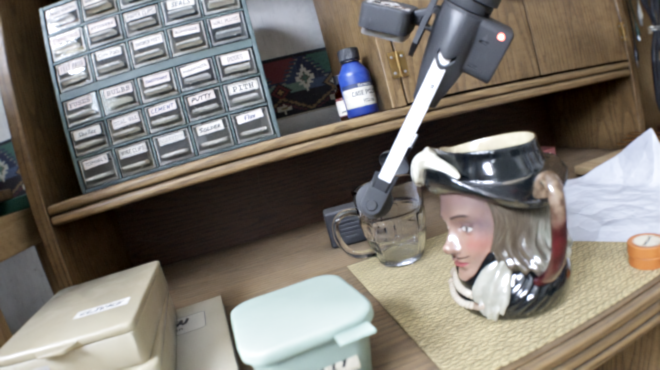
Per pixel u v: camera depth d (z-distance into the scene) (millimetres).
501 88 565
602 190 503
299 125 807
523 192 263
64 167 538
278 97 790
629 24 818
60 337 249
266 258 635
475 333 284
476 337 278
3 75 415
